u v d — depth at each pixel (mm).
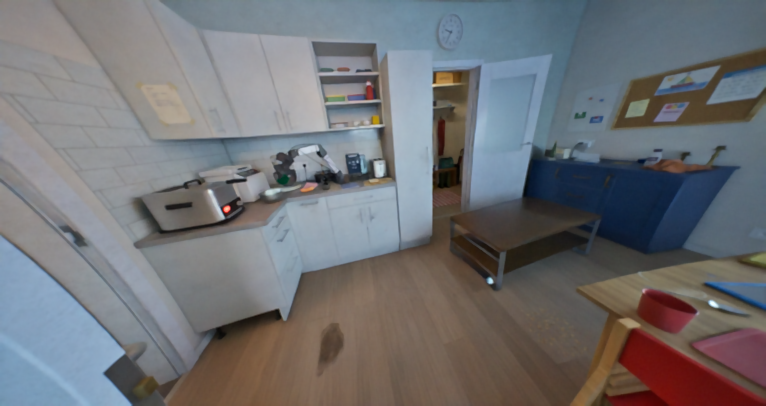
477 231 1612
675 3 1796
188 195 1060
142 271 1067
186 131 1234
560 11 2214
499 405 954
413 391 1011
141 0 1049
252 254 1215
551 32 2264
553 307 1378
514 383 1020
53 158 877
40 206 841
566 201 2302
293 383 1098
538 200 2105
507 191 2667
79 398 264
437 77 3327
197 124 1234
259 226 1158
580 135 2402
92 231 917
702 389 474
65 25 1023
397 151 1673
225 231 1122
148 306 1064
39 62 916
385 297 1548
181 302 1208
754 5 1567
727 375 507
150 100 1158
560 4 2190
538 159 2548
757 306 652
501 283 1511
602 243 1993
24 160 813
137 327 1066
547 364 1087
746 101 1588
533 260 1605
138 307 1045
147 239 1067
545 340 1191
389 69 1448
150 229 1123
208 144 1641
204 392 1132
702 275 753
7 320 228
